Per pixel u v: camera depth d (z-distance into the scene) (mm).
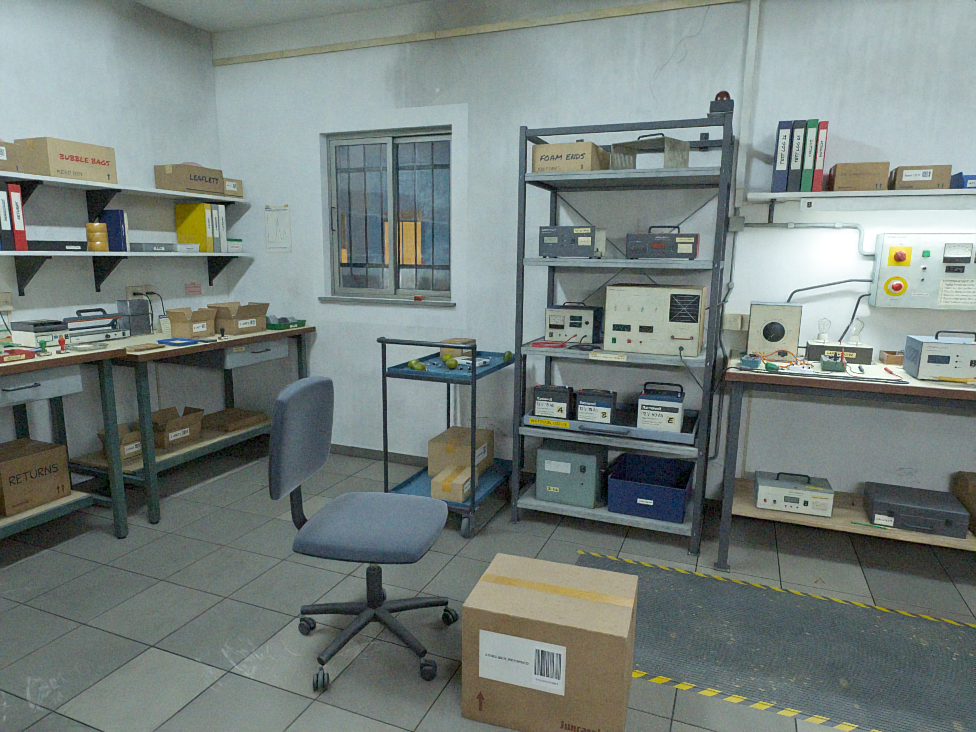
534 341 3229
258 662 2081
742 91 2979
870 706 1909
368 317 3961
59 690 1937
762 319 2839
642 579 2640
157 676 2007
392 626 2089
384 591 2444
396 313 3881
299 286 4118
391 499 2251
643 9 3063
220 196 3857
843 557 2868
